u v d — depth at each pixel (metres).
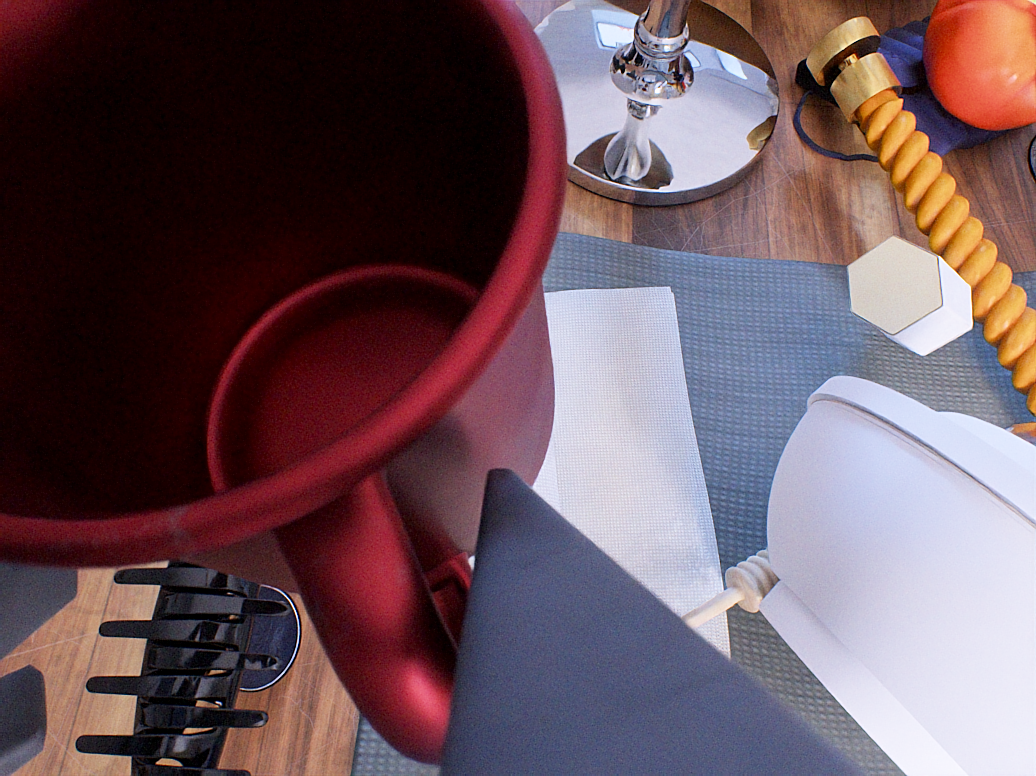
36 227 0.112
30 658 0.303
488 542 0.073
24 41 0.100
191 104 0.120
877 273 0.331
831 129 0.433
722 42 0.432
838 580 0.221
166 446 0.142
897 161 0.371
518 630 0.054
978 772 0.209
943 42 0.382
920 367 0.374
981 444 0.196
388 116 0.124
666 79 0.401
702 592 0.320
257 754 0.294
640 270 0.385
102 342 0.127
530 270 0.073
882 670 0.214
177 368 0.149
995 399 0.369
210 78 0.118
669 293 0.377
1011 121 0.389
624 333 0.367
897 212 0.413
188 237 0.139
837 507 0.223
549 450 0.321
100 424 0.122
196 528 0.066
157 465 0.136
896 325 0.323
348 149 0.135
